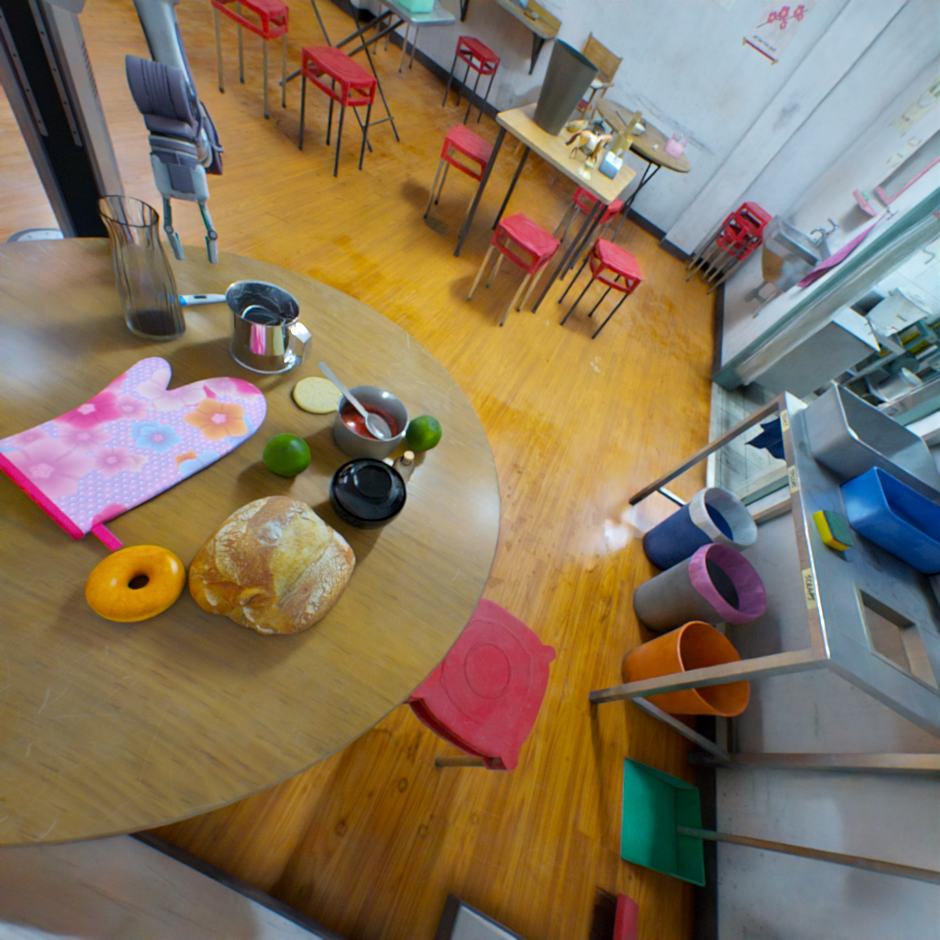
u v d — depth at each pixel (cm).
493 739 91.9
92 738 48.1
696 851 135.5
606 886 128.0
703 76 371.8
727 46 357.1
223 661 55.8
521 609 163.6
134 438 63.6
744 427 169.8
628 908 117.4
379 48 412.8
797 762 127.3
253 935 74.7
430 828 118.3
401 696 61.7
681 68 373.4
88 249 80.5
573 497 206.7
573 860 127.9
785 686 147.0
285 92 281.6
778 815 128.4
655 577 182.5
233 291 75.0
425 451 86.8
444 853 116.8
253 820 105.9
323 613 59.2
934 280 404.0
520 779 133.1
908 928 97.3
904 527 116.4
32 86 103.8
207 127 93.4
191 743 50.8
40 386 64.9
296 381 83.2
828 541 113.1
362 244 245.8
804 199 385.9
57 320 71.2
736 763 142.4
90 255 80.0
